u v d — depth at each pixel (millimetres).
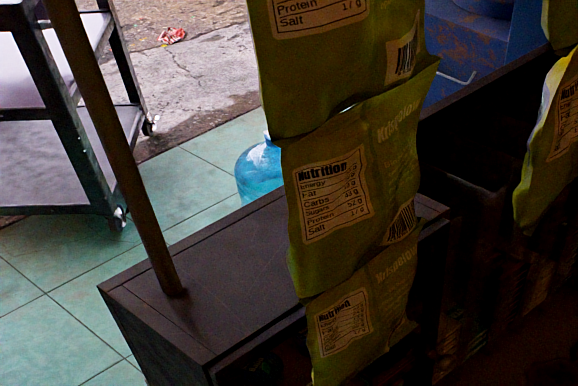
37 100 2148
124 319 666
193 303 632
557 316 1157
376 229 391
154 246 585
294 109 299
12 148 2725
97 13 2555
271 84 291
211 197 2713
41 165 2633
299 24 273
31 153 2693
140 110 2853
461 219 993
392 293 470
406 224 427
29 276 2464
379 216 385
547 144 361
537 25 955
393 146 363
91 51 442
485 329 1028
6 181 2575
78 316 2315
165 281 624
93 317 2307
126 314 646
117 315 678
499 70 882
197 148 2952
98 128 485
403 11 308
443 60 1188
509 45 1007
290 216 358
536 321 1153
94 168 2302
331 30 279
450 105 836
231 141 2973
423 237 677
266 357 739
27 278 2459
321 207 359
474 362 1102
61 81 2059
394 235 423
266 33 273
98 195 2391
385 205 383
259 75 291
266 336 602
